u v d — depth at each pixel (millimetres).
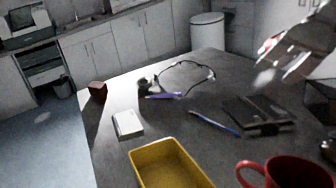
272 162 340
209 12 2183
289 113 471
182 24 2415
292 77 465
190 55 891
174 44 2500
